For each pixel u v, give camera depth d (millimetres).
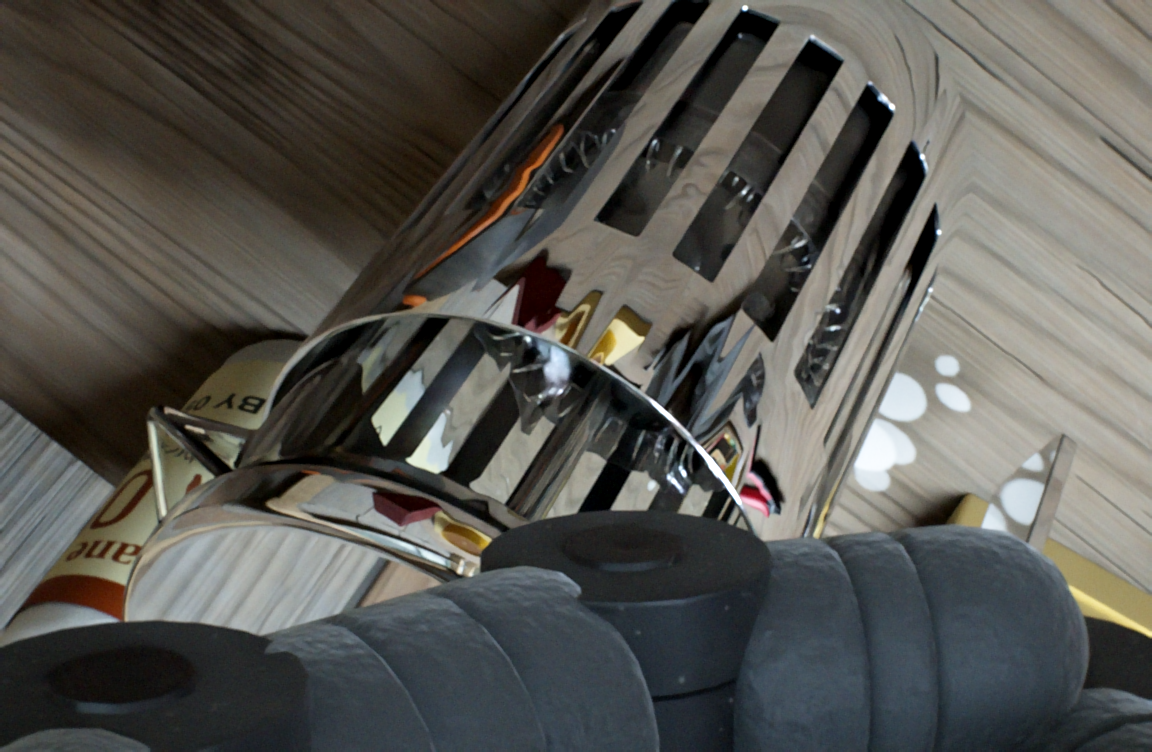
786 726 139
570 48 302
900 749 142
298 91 381
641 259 253
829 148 284
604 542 145
